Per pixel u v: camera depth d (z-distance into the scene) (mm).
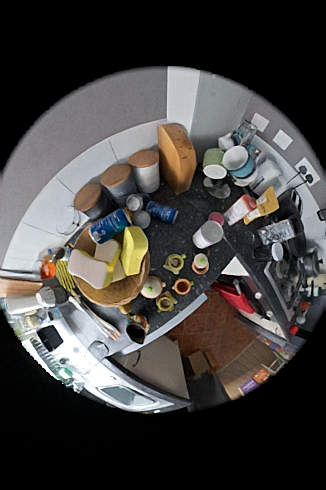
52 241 333
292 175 261
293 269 361
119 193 336
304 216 306
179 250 402
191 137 288
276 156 279
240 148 203
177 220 430
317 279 232
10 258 150
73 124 111
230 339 989
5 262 127
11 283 154
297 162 188
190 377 807
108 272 253
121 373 250
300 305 286
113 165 309
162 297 328
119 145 265
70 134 130
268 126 186
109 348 294
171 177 405
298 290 311
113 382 221
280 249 271
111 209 377
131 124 220
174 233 417
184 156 282
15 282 176
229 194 451
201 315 1117
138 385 225
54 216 275
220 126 285
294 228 242
